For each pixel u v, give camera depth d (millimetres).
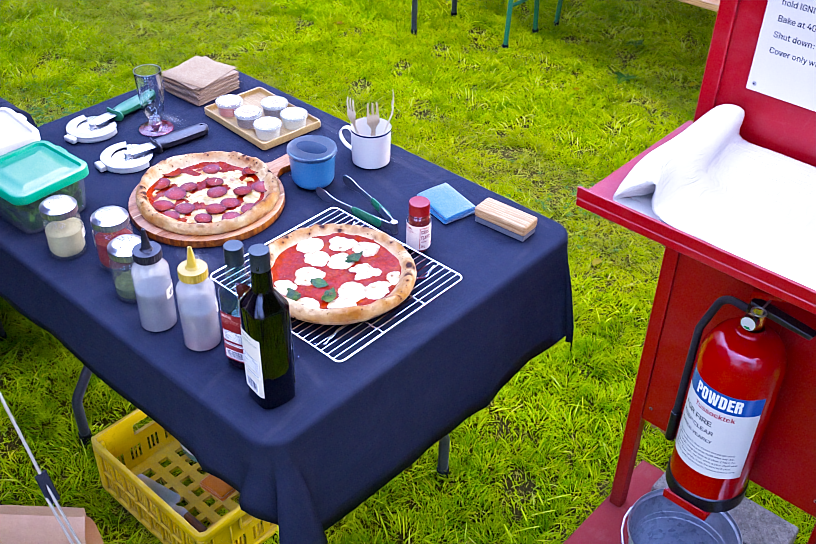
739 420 1671
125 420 2210
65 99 3798
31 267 1719
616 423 2442
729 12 1514
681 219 1388
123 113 2149
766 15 1477
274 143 2061
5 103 2205
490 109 3770
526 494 2270
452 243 1796
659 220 1400
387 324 1609
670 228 1360
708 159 1478
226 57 4139
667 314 1883
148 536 2159
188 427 1517
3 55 4091
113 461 2110
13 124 1944
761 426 1697
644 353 1962
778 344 1631
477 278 1713
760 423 1688
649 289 2887
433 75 3984
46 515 1810
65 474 2292
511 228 1801
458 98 3805
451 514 2185
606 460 2339
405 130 3660
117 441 2220
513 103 3829
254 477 1431
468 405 1752
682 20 4513
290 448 1412
